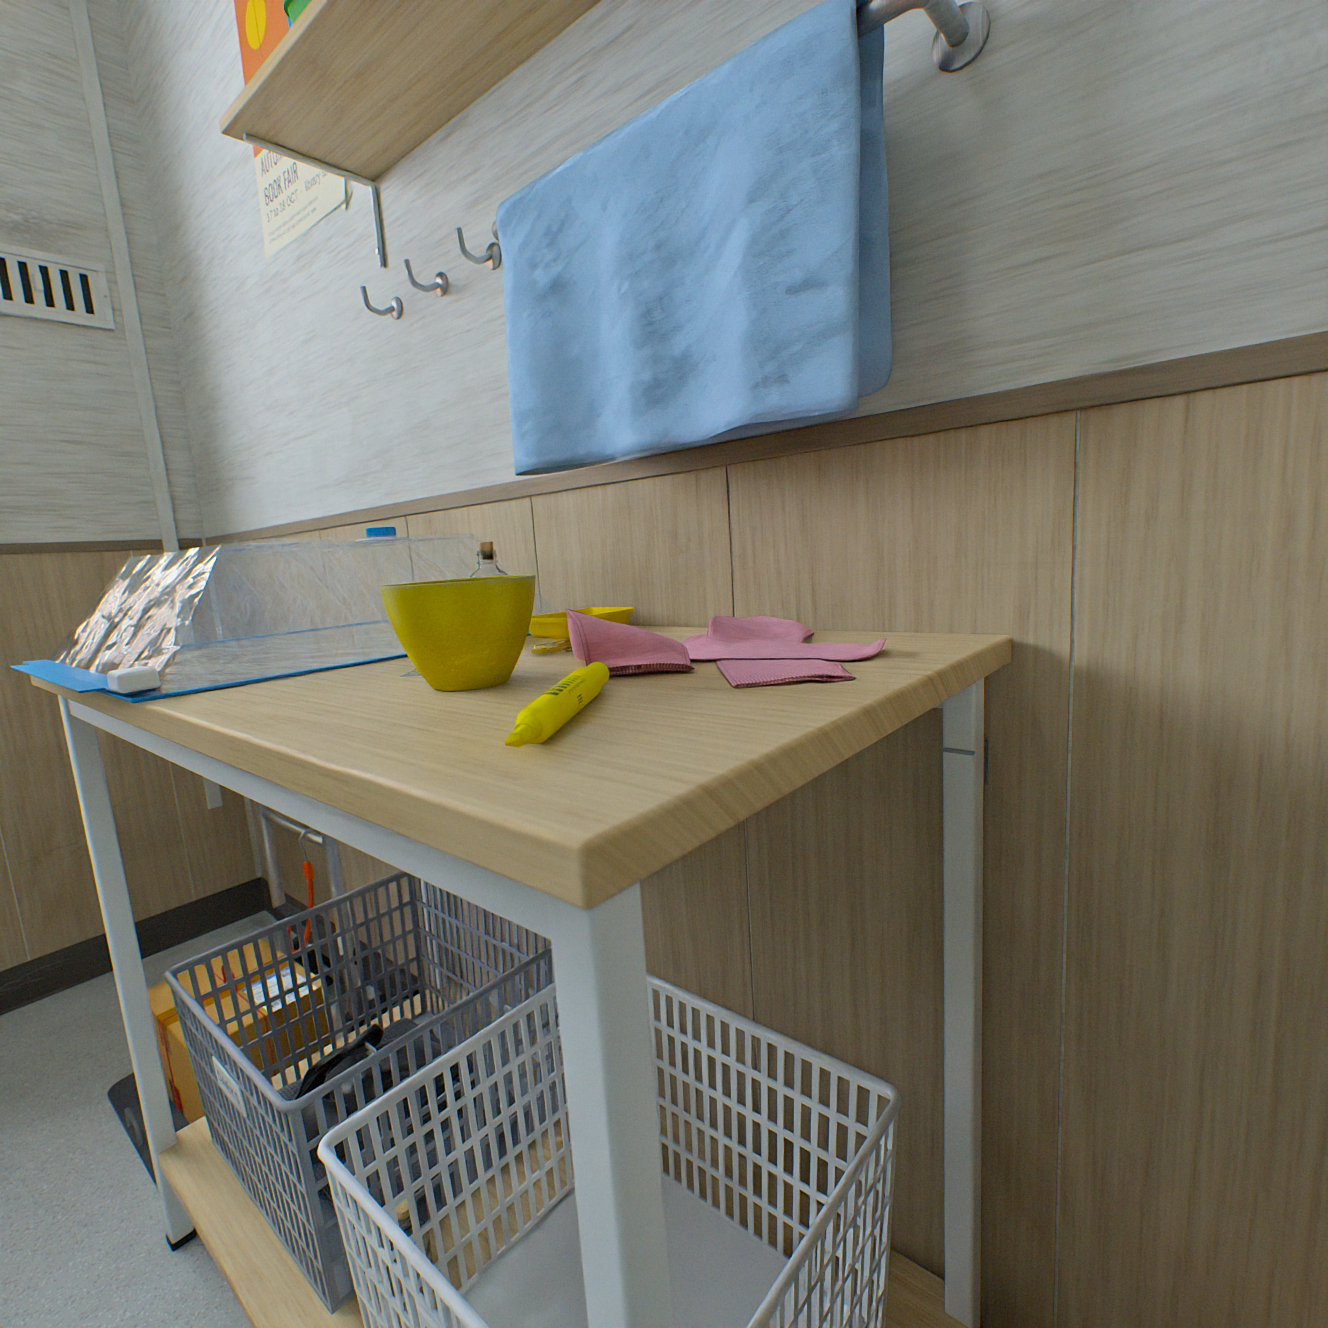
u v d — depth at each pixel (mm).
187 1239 903
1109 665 504
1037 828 553
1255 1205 499
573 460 687
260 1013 1099
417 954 1100
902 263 553
